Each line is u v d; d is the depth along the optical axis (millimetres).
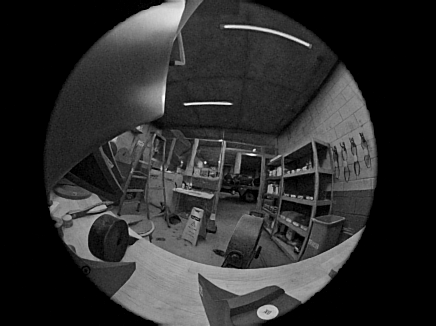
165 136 9061
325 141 796
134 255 95
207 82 1444
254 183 6648
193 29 437
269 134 2773
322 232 373
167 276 79
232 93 1628
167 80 1386
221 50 767
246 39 513
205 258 883
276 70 832
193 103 2036
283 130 2268
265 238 1410
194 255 914
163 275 79
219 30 447
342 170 470
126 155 2142
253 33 394
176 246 1026
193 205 3616
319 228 432
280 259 710
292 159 1643
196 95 1825
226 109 2166
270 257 815
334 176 605
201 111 2392
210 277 95
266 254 906
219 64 1026
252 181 6527
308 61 387
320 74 424
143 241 148
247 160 14709
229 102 1867
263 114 1995
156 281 61
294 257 583
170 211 2318
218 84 1462
